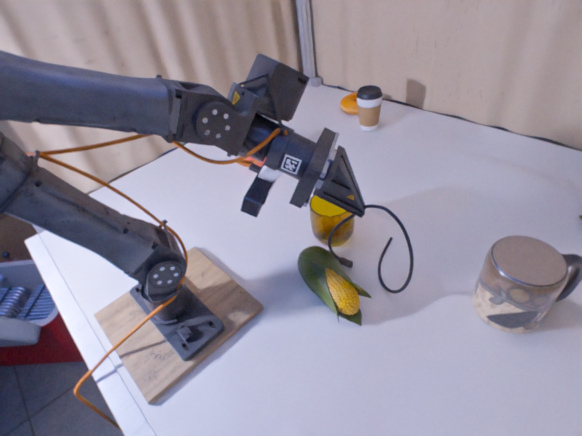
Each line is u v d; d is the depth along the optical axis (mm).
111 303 591
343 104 1019
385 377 454
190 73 949
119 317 567
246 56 1048
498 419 400
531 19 712
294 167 453
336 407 434
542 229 608
